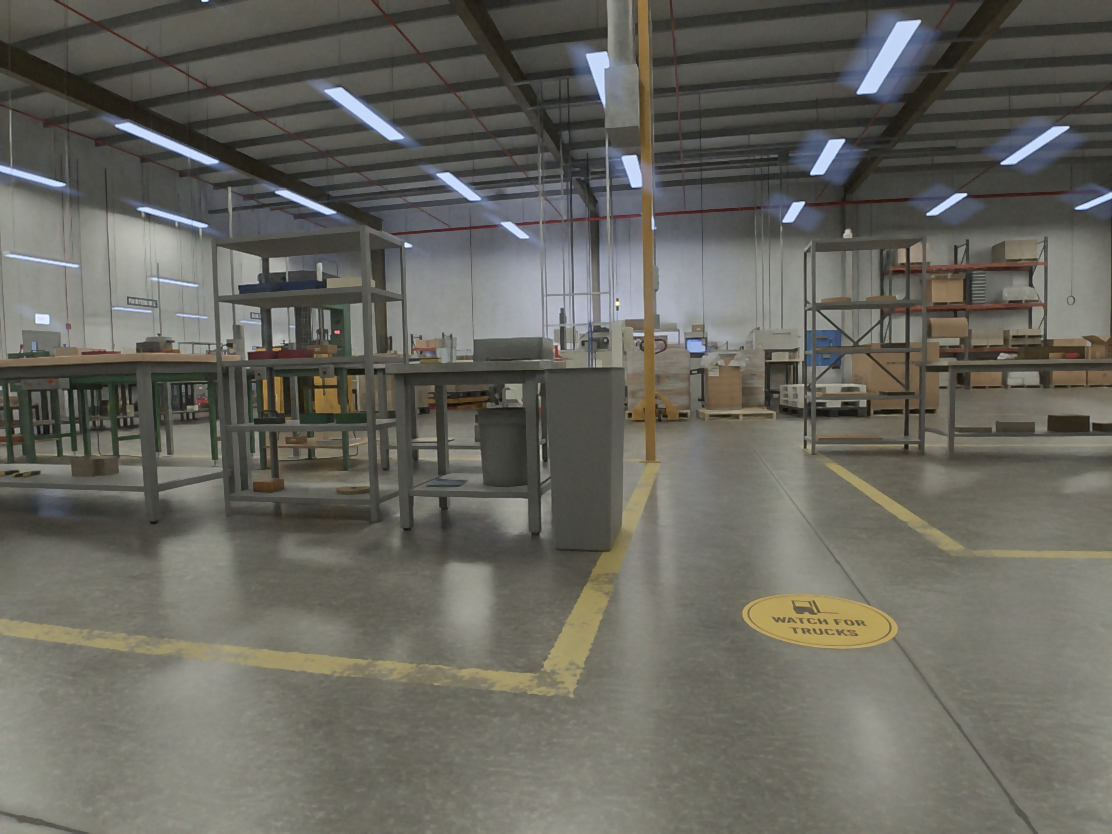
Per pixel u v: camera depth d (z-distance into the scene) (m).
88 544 2.917
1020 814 1.002
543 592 2.191
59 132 15.423
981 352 21.611
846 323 21.950
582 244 24.267
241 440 4.103
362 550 2.772
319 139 17.364
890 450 5.699
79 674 1.586
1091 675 1.451
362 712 1.410
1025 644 1.642
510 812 1.070
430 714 1.399
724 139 18.126
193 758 1.228
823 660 1.610
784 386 10.726
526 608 2.042
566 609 2.026
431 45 12.537
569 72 13.688
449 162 19.073
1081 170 20.503
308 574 2.436
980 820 0.996
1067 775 1.092
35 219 14.881
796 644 1.713
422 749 1.264
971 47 11.319
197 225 19.119
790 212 19.407
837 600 2.027
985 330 20.538
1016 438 6.373
